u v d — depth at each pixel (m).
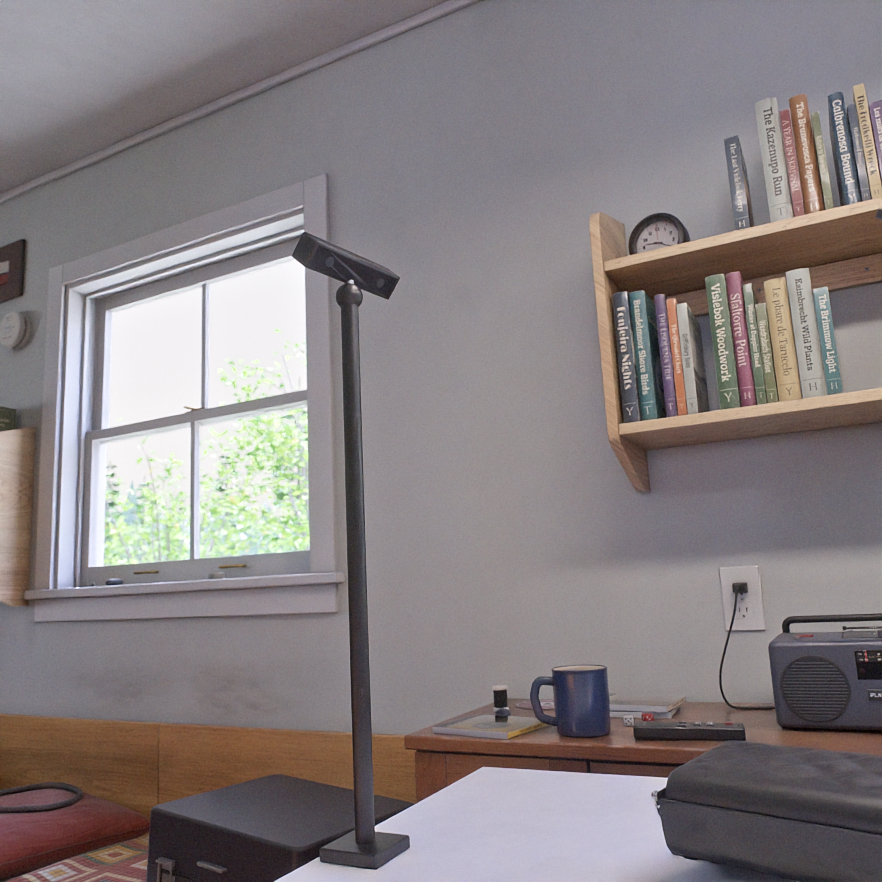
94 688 2.146
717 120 1.554
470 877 0.634
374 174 1.937
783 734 1.084
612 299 1.403
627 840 0.705
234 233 2.134
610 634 1.513
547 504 1.610
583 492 1.578
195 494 2.175
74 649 2.204
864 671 1.066
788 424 1.326
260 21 1.925
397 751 1.651
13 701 2.296
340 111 2.017
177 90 2.172
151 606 2.068
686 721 1.222
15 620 2.341
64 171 2.507
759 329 1.279
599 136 1.668
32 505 2.373
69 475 2.356
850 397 1.186
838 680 1.079
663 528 1.494
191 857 1.261
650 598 1.488
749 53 1.542
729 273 1.315
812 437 1.395
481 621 1.642
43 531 2.311
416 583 1.725
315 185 2.000
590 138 1.677
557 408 1.628
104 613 2.147
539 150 1.731
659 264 1.380
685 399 1.317
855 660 1.074
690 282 1.472
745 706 1.329
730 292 1.311
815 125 1.275
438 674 1.671
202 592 1.992
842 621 1.240
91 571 2.317
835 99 1.275
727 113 1.546
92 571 2.315
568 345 1.636
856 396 1.182
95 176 2.454
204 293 2.316
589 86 1.695
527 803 0.841
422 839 0.737
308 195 2.007
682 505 1.484
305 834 1.211
